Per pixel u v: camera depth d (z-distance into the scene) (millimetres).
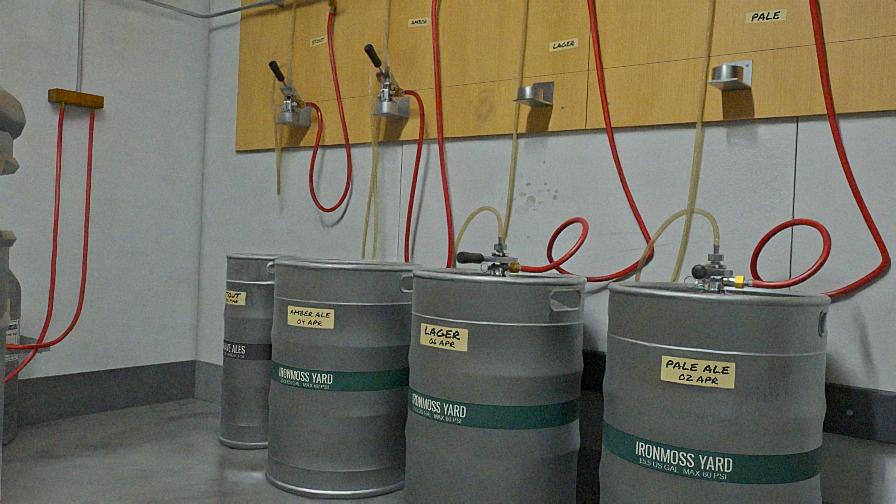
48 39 2472
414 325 1713
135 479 1972
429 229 2245
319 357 1888
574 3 1939
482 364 1575
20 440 2278
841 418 1529
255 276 2282
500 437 1574
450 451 1595
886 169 1518
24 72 2417
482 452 1574
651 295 1343
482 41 2116
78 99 2495
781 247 1637
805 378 1302
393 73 2321
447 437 1605
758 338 1272
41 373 2497
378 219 2373
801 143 1616
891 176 1512
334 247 2493
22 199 2428
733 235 1700
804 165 1612
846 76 1549
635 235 1845
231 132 2846
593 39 1865
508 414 1574
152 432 2429
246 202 2783
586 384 1881
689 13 1753
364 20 2401
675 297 1311
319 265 1884
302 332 1903
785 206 1634
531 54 2016
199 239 2950
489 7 2103
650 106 1808
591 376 1873
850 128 1559
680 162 1779
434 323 1634
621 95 1854
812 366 1313
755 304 1269
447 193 2152
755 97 1659
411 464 1695
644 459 1348
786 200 1633
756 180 1672
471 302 1583
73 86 2542
